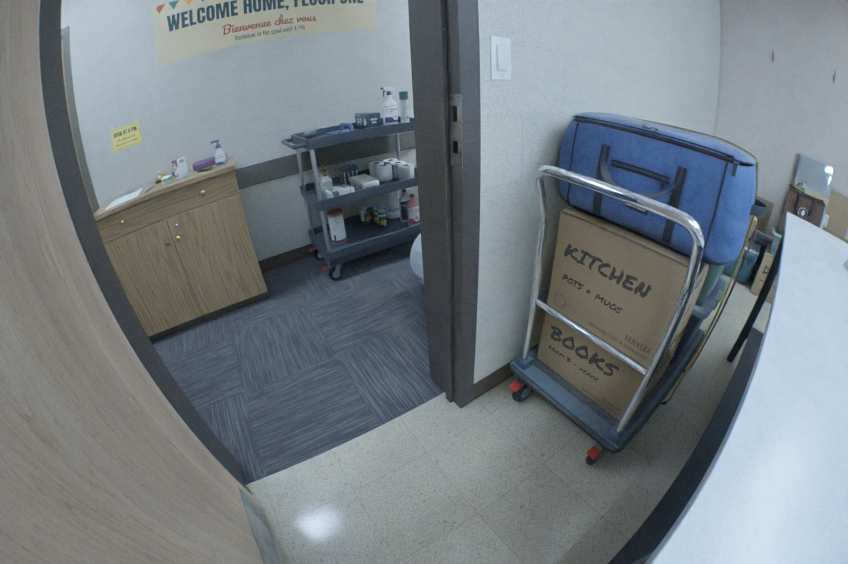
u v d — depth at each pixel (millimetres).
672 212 558
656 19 1067
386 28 2032
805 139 1381
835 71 882
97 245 526
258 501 888
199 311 1746
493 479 1045
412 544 849
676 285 710
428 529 895
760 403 295
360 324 1810
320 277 2236
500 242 1046
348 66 2032
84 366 310
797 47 1109
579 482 990
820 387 273
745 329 1228
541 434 1189
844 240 1163
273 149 2011
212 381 1424
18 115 178
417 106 896
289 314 1895
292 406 1334
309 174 2234
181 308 1667
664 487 893
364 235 2317
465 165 832
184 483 475
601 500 913
